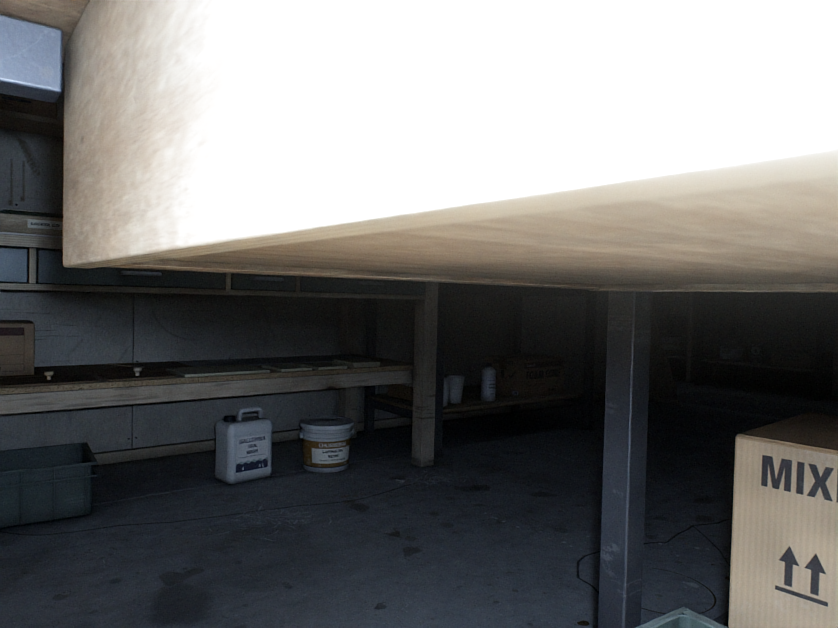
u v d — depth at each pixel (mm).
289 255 363
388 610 1397
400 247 287
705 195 133
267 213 159
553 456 2832
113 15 301
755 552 717
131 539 1762
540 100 87
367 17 122
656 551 1769
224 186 183
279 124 154
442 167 104
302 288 2223
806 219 165
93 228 338
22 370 2021
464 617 1374
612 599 797
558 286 710
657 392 4483
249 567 1600
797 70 61
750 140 64
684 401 4557
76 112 382
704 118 68
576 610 1418
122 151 285
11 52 376
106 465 2505
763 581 711
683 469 2663
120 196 288
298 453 2772
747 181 77
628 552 784
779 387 5497
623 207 152
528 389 3269
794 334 5474
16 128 2257
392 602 1434
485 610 1408
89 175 348
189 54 209
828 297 5266
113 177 300
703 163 69
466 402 3060
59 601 1401
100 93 325
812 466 674
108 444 2521
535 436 3244
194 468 2493
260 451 2360
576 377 4331
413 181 110
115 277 1848
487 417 3740
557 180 85
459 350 3660
